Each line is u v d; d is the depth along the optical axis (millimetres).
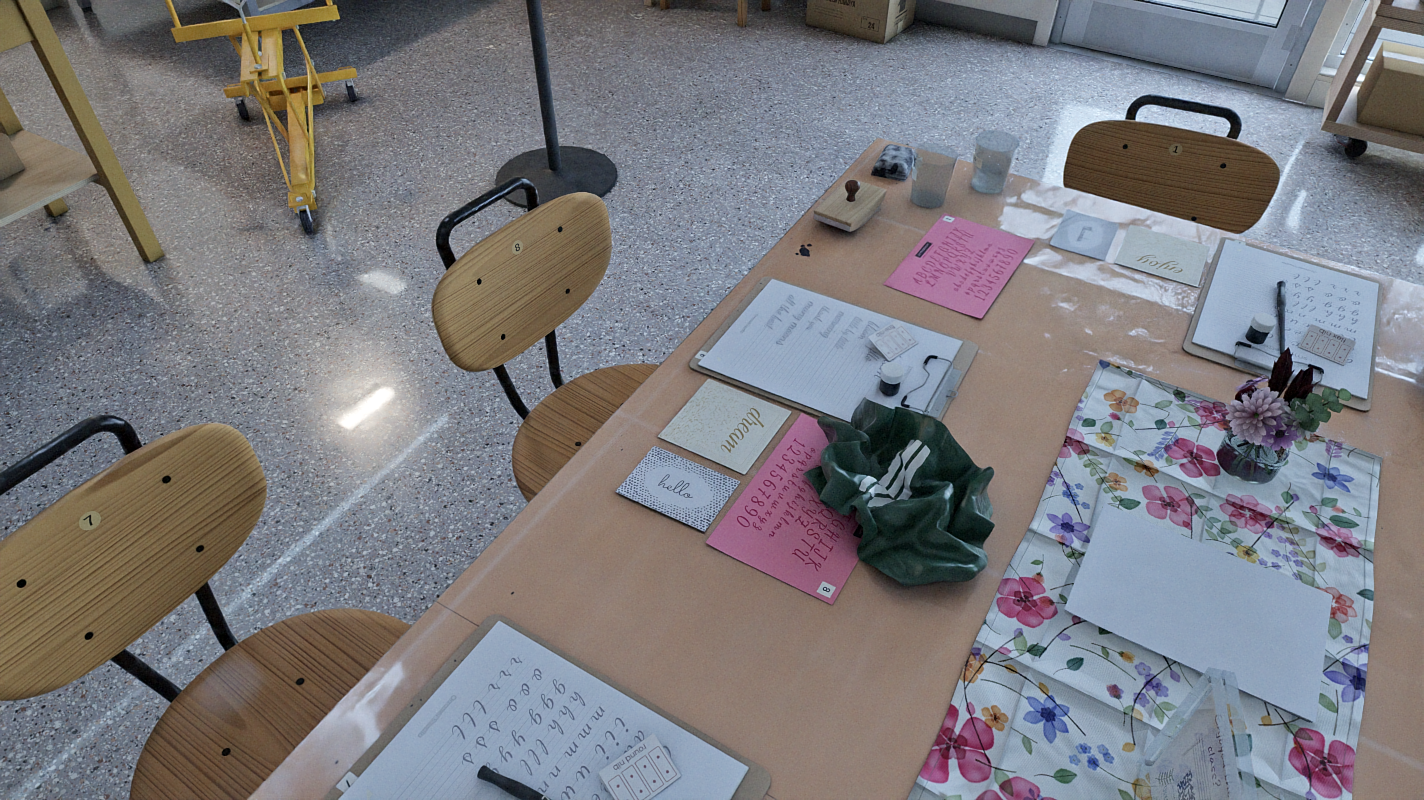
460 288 1357
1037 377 1233
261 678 1222
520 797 806
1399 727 863
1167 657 920
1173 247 1457
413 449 2175
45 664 1011
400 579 1902
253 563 1931
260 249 2795
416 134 3336
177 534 1114
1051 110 3469
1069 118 3421
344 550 1956
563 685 896
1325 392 953
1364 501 1068
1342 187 3060
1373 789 820
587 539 1034
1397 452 1129
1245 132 3346
